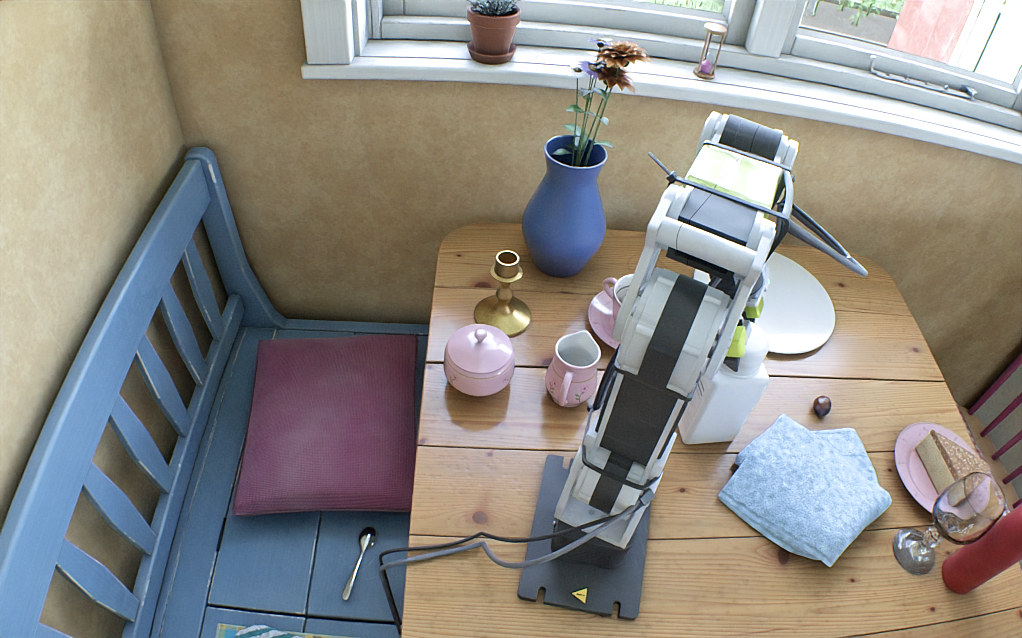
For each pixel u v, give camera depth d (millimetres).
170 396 887
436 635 609
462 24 883
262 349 1112
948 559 672
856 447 771
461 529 689
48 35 553
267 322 1220
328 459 942
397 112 931
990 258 1140
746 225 418
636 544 681
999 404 1406
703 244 398
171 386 890
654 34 915
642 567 664
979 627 625
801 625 633
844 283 1015
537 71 852
